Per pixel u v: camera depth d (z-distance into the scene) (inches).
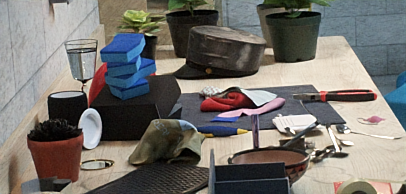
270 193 73.78
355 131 97.17
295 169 78.62
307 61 131.51
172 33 138.66
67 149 84.90
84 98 96.20
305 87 116.00
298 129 95.87
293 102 109.27
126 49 97.44
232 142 95.90
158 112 96.91
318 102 108.61
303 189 81.19
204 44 123.81
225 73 123.80
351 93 108.27
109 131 98.59
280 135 97.33
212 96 111.82
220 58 123.38
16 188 85.86
